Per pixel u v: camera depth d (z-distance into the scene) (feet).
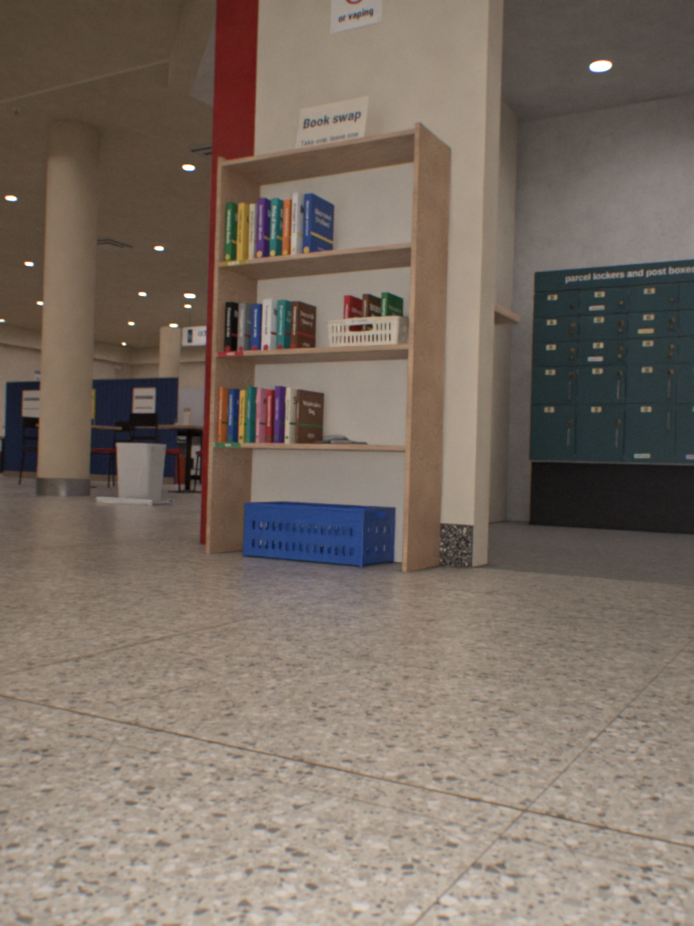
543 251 20.336
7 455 49.776
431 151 10.071
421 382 9.979
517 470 20.530
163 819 2.811
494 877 2.478
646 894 2.405
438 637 5.991
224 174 11.145
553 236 20.230
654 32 16.264
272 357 10.945
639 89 18.685
